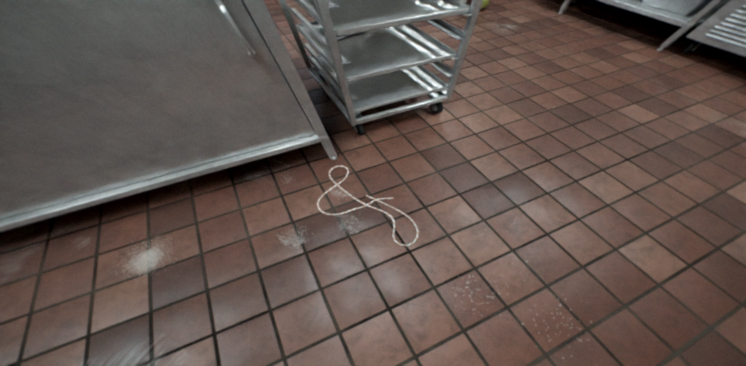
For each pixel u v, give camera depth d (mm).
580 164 1023
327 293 724
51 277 753
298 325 675
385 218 875
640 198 921
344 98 849
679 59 1545
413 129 1156
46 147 542
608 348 642
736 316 686
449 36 1748
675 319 681
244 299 715
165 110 574
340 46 946
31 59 405
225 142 737
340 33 643
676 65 1501
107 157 625
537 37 1735
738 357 630
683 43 1675
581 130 1151
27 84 432
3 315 691
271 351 640
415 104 1055
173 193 940
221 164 787
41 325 676
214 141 716
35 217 679
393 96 1015
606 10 2033
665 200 916
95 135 562
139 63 470
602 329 667
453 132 1143
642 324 675
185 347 646
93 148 588
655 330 666
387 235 834
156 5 406
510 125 1172
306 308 700
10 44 381
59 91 460
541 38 1729
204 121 642
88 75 455
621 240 821
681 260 782
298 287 734
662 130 1148
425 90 1040
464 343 649
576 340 653
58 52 410
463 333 664
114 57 446
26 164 559
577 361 625
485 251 800
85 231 845
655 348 642
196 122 635
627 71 1461
